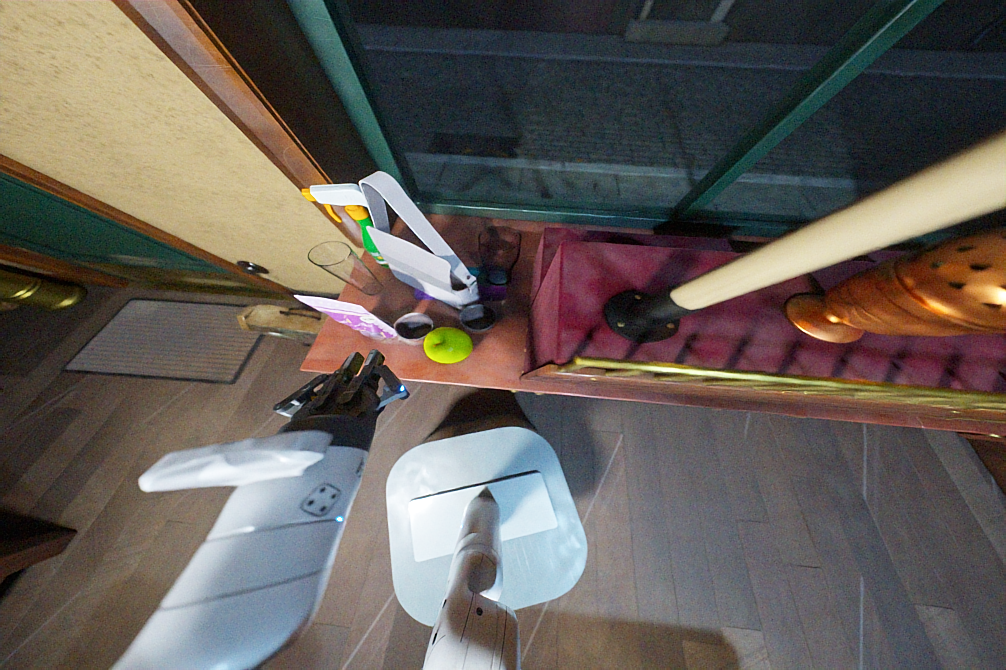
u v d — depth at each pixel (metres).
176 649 0.088
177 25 0.223
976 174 0.065
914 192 0.073
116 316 1.071
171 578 0.688
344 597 0.674
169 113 0.314
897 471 0.829
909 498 0.793
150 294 1.133
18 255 0.888
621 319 0.204
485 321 0.477
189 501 0.771
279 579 0.109
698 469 0.826
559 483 0.563
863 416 0.411
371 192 0.282
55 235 0.761
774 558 0.721
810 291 0.225
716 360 0.193
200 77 0.257
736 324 0.208
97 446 0.840
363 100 0.389
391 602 0.670
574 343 0.198
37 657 0.618
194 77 0.258
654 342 0.200
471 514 0.473
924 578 0.704
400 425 0.881
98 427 0.868
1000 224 0.525
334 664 0.618
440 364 0.446
